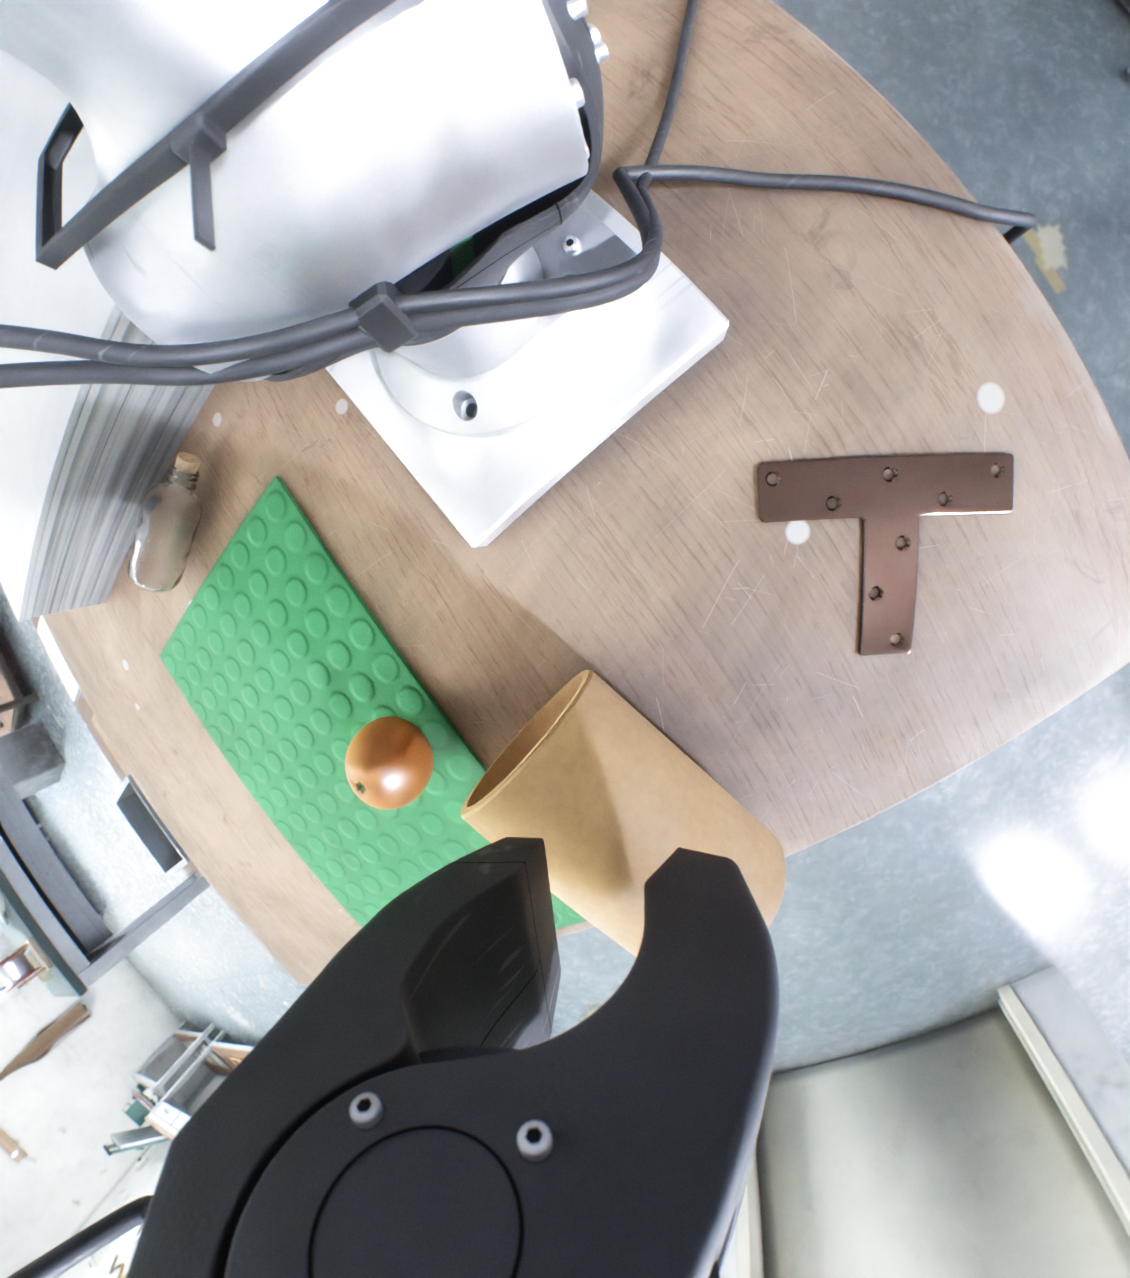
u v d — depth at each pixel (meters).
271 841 0.337
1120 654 0.135
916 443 0.149
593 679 0.171
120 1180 1.971
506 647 0.226
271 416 0.232
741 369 0.163
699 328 0.148
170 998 3.023
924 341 0.137
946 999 0.949
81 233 0.051
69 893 0.811
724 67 0.124
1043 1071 0.660
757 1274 0.648
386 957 0.070
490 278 0.103
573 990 1.331
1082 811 0.728
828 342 0.149
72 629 0.369
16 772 1.944
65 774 2.272
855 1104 0.945
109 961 0.734
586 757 0.147
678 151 0.142
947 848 0.860
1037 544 0.140
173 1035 2.963
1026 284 0.115
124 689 0.357
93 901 2.936
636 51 0.130
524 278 0.121
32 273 0.167
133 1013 2.907
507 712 0.235
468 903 0.087
